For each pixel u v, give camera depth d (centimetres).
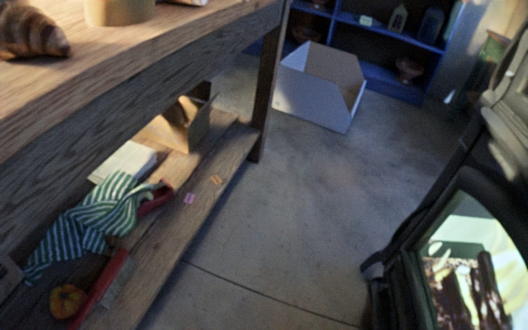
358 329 85.9
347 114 165.5
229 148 118.5
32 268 64.8
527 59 41.0
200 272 95.8
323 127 177.1
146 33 34.1
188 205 93.4
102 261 72.6
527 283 48.9
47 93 21.6
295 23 251.4
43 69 24.4
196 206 93.6
